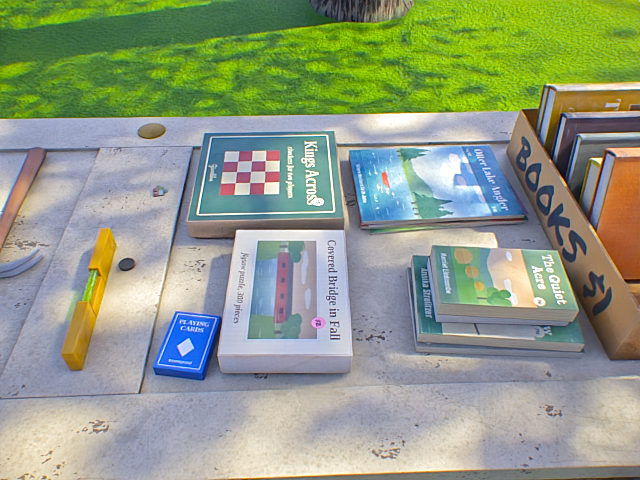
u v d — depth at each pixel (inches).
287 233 32.31
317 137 40.03
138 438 24.83
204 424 25.32
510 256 29.43
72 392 26.49
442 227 35.37
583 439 24.94
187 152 40.99
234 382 27.26
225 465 23.95
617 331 27.55
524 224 35.86
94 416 25.59
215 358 28.26
